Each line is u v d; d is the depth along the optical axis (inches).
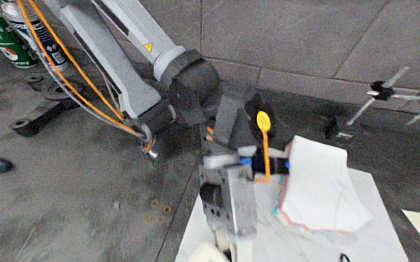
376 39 17.73
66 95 21.79
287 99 23.60
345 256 13.04
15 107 22.43
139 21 8.97
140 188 16.38
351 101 22.29
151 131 14.28
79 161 17.97
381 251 14.24
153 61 9.22
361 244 14.40
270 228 14.63
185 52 9.01
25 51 26.99
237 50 21.62
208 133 9.98
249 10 18.55
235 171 9.15
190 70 8.97
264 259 13.30
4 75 26.30
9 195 15.76
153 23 9.35
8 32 25.25
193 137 20.63
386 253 14.19
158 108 14.37
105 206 15.27
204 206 11.24
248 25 19.48
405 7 16.06
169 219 14.77
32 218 14.64
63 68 27.97
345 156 18.03
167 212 15.05
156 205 15.38
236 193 9.04
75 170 17.32
